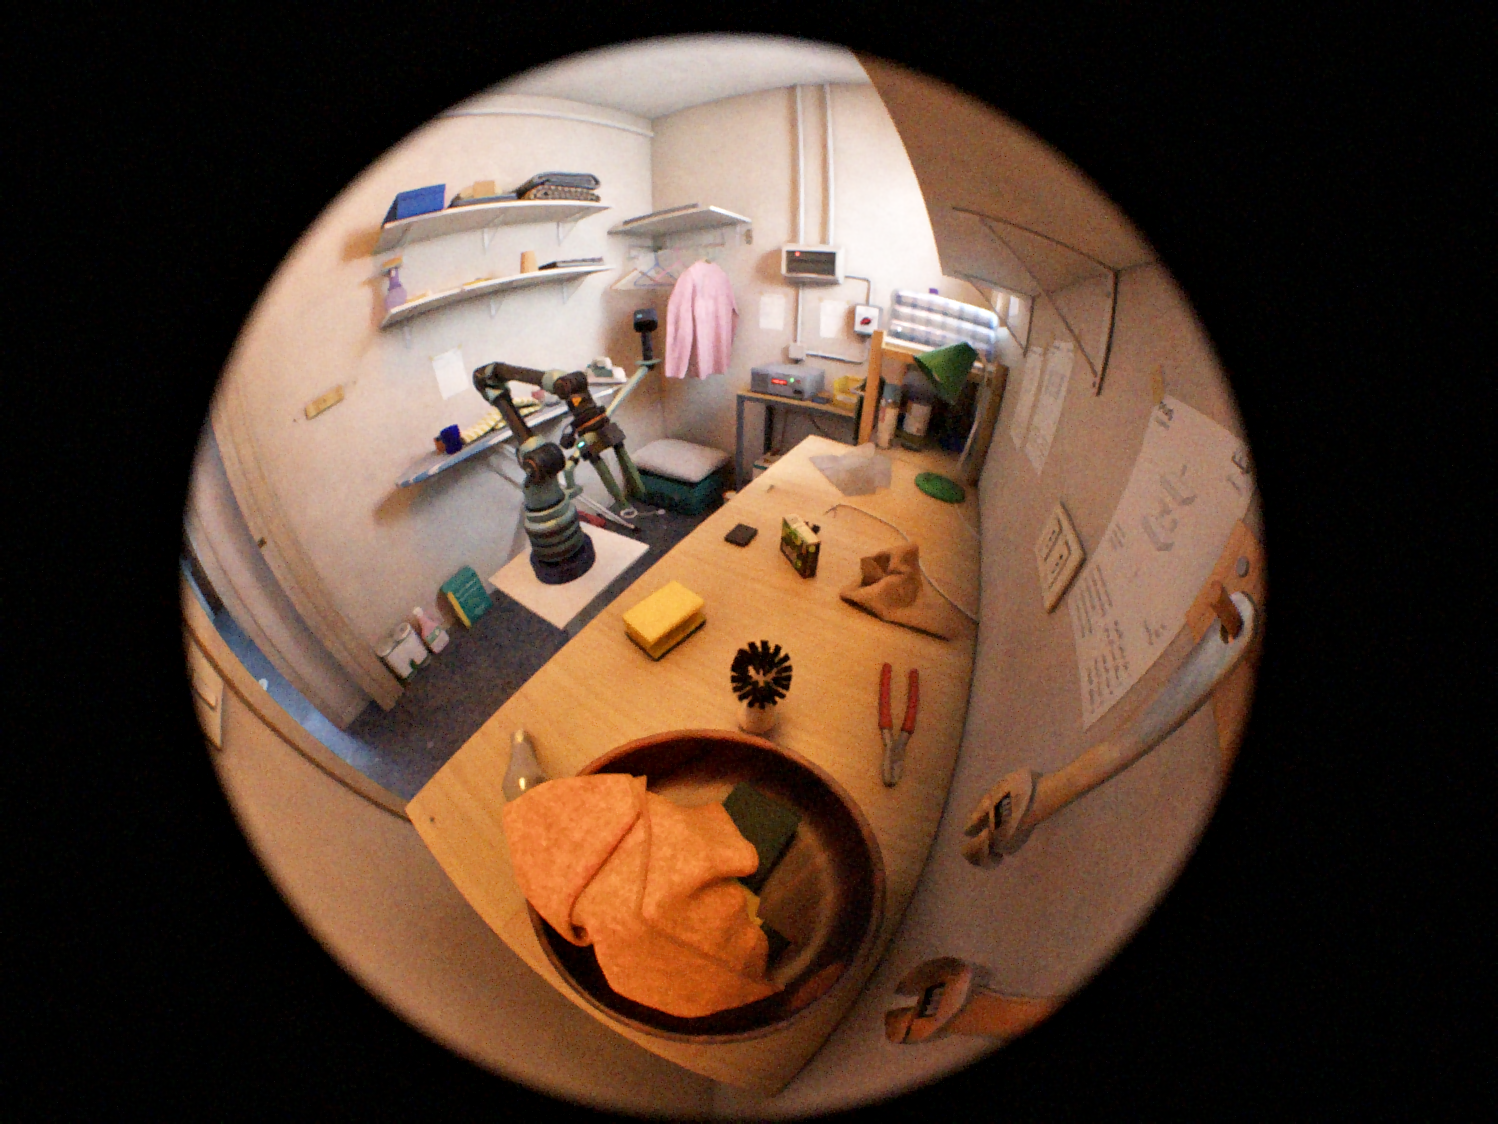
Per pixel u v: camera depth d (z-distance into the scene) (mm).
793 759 296
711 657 502
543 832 223
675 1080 142
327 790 250
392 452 1088
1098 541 205
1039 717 225
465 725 1238
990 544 609
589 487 2245
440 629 1493
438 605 1549
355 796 320
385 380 918
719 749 351
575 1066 109
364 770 966
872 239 1187
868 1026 122
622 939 145
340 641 957
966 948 123
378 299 692
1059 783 103
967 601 570
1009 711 290
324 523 882
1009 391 661
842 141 826
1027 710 252
